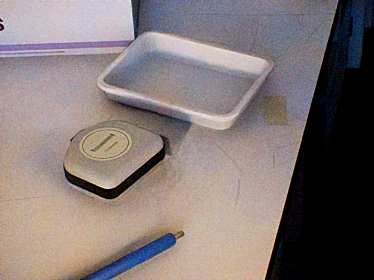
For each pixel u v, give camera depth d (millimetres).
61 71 924
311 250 983
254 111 862
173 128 849
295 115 855
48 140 844
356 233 2003
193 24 978
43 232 755
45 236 752
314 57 923
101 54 944
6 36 933
